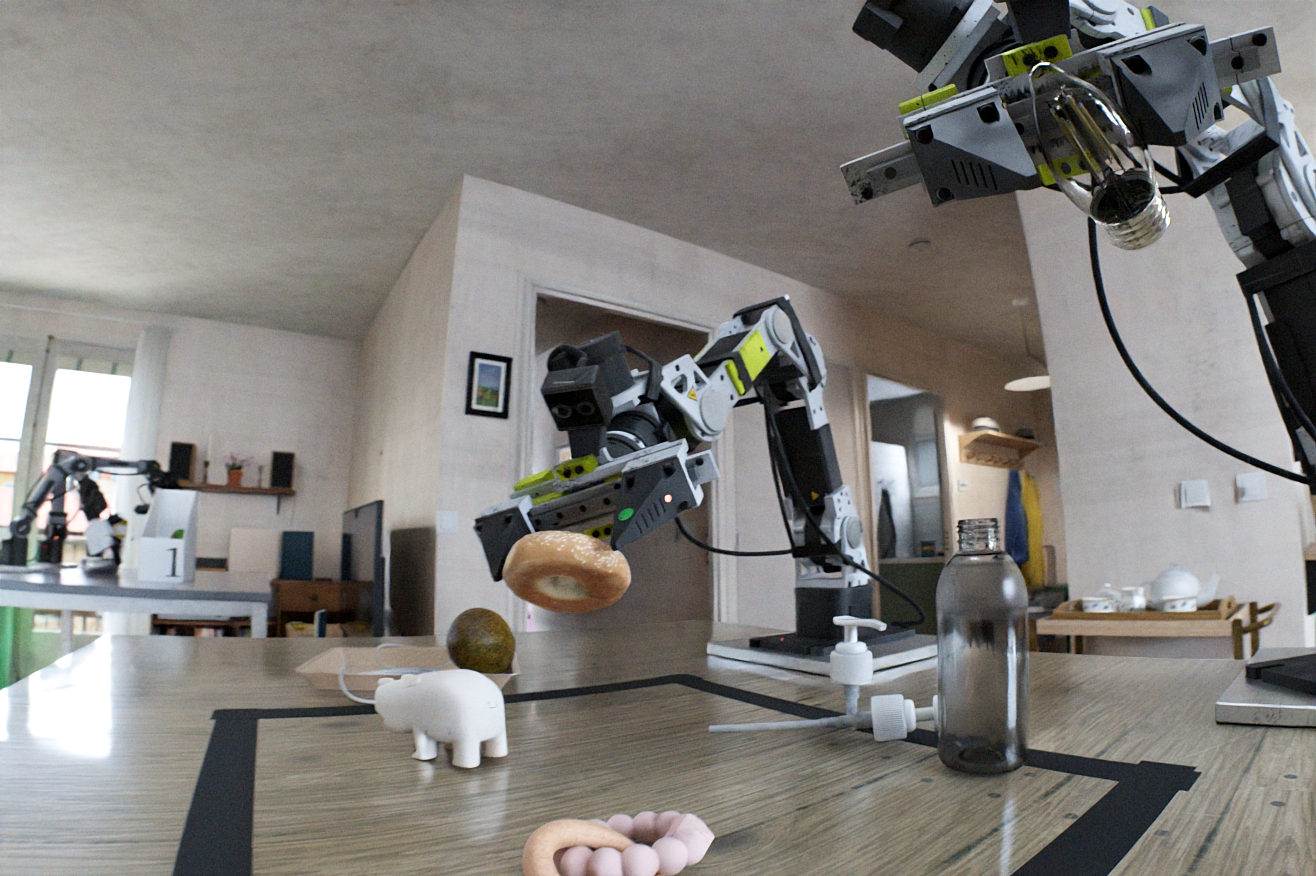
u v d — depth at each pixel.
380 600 2.052
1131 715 0.402
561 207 2.666
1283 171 0.331
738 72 1.883
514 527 0.445
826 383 3.522
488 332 2.385
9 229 2.317
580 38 1.725
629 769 0.382
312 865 0.226
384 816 0.287
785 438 0.809
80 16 1.303
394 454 2.903
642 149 2.305
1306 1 1.215
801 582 0.824
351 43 1.652
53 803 0.225
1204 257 1.575
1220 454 1.517
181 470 3.374
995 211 2.670
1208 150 0.397
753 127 2.169
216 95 1.773
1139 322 1.745
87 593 1.308
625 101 2.026
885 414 6.606
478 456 2.290
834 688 0.604
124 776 0.279
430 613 2.157
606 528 0.470
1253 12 1.318
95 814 0.227
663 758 0.405
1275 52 0.181
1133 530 1.714
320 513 4.054
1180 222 1.636
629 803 0.325
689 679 0.674
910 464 6.283
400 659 0.717
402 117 2.032
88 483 1.791
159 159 2.055
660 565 3.260
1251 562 1.413
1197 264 1.594
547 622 4.295
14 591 1.201
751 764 0.388
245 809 0.270
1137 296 1.753
